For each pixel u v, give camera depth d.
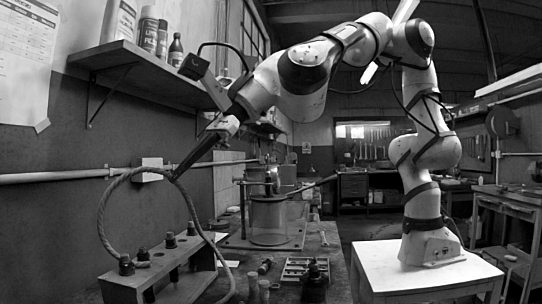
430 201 0.688
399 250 0.760
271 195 1.008
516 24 2.675
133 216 0.801
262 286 0.539
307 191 2.157
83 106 0.597
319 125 6.174
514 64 4.086
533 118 1.796
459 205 3.303
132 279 0.391
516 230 2.006
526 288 1.295
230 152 1.814
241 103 0.536
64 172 0.516
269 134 3.325
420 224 0.690
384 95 5.964
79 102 0.582
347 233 4.016
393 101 5.931
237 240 1.007
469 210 3.013
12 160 0.386
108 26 0.538
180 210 1.124
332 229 1.178
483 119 2.687
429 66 0.689
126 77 0.705
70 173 0.533
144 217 0.862
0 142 0.356
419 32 0.611
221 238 1.066
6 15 0.330
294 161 6.244
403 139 0.772
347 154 5.992
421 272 0.633
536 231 1.304
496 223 2.377
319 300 0.543
